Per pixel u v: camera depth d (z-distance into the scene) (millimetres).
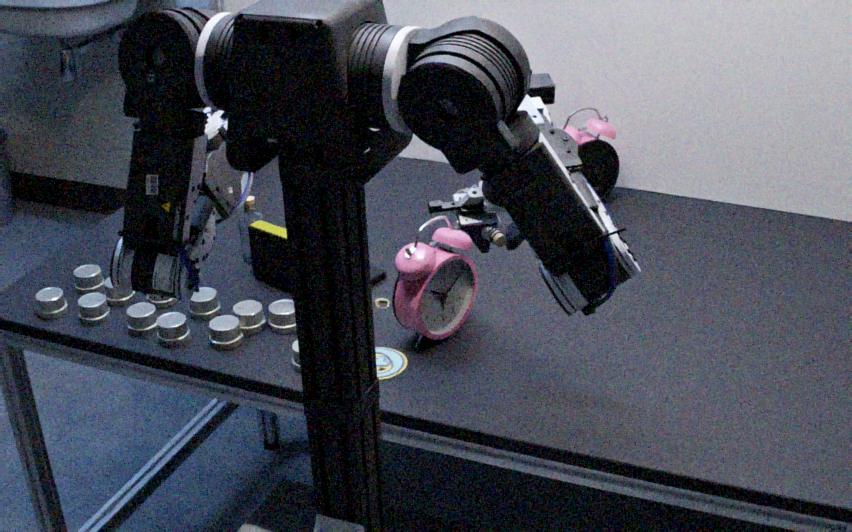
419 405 1466
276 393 1525
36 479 1856
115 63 3398
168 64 1167
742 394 1450
